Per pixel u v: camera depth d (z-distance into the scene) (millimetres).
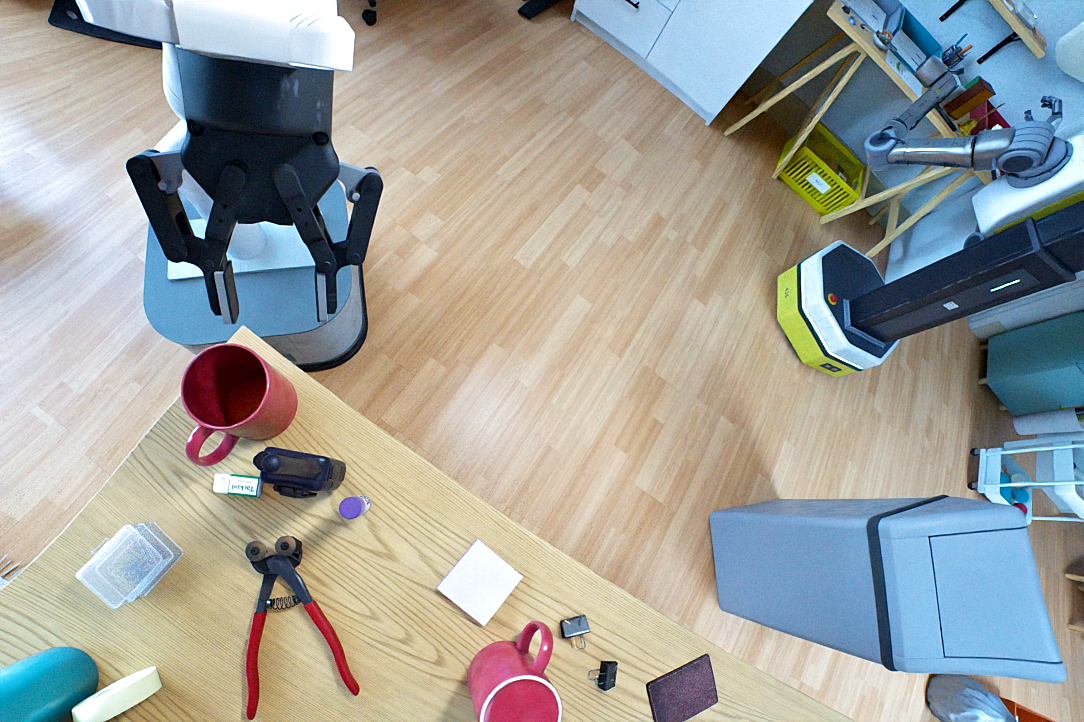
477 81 1551
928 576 748
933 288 1198
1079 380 1842
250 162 196
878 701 1468
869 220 2233
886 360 1967
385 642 408
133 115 1088
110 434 901
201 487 385
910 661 733
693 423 1479
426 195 1358
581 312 1440
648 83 1881
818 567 970
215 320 802
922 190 2002
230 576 374
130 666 322
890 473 1783
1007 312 2180
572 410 1342
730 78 1680
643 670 487
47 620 310
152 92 1124
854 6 1365
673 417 1458
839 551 917
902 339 2066
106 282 972
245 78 156
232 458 402
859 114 1906
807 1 1297
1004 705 1381
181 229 212
